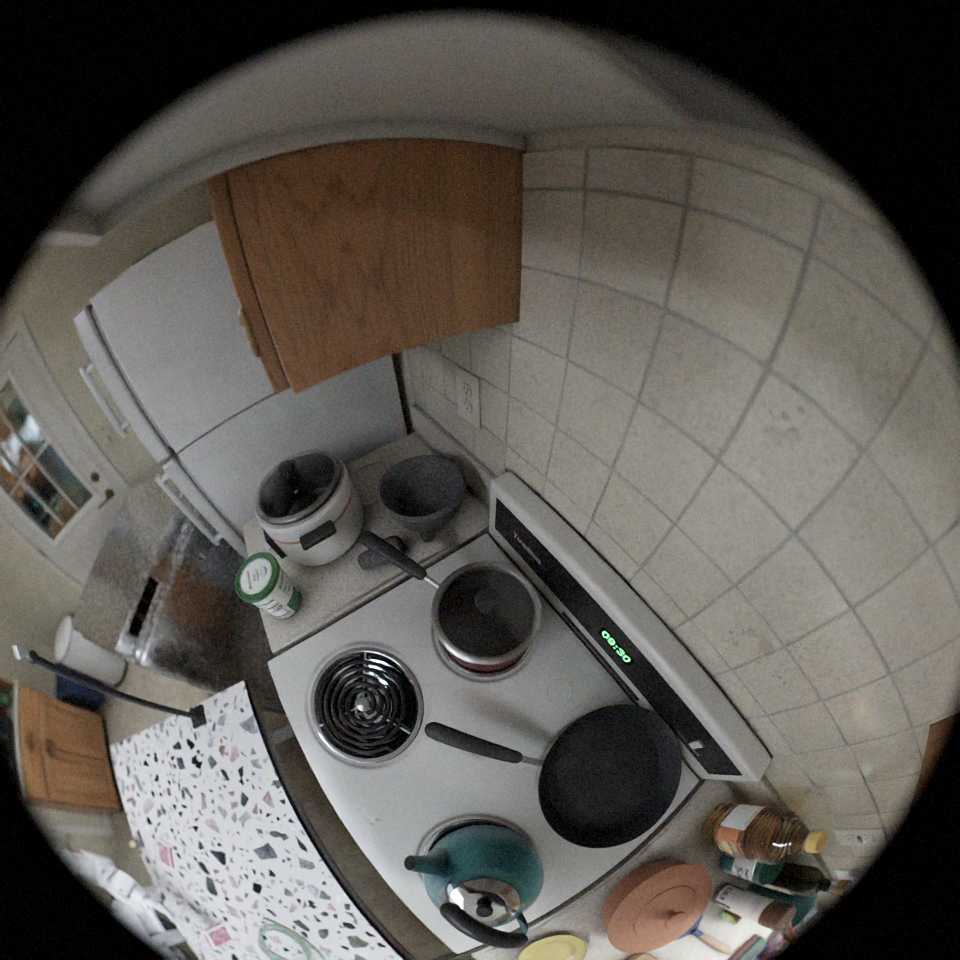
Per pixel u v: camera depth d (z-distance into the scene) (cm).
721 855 24.0
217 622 90.3
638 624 41.6
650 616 42.1
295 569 68.5
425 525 63.5
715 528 28.0
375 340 29.2
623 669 48.0
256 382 59.1
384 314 27.4
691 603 35.7
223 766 48.4
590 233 20.6
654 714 42.6
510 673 54.9
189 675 72.1
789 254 7.5
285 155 9.0
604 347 29.2
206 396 52.2
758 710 27.8
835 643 15.6
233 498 75.1
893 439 6.7
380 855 33.8
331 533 57.6
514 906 20.4
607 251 20.8
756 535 23.2
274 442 73.5
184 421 51.7
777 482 19.0
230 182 8.4
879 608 10.3
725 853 23.6
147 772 39.9
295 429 75.3
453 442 76.6
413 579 67.1
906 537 7.1
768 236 8.0
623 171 12.6
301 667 55.4
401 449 91.2
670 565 36.8
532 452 52.8
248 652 106.6
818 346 10.0
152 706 39.9
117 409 74.7
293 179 11.5
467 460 74.3
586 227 20.3
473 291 30.6
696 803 33.9
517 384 46.1
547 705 50.9
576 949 17.3
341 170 12.9
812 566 17.6
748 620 27.2
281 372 26.5
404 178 16.1
